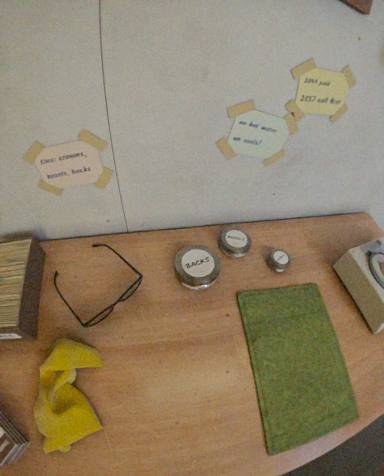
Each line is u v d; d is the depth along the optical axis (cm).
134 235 47.5
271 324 36.3
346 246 51.1
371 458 49.3
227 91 29.3
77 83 23.9
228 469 20.5
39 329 31.5
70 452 19.5
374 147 42.0
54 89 23.5
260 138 36.6
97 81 24.5
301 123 35.4
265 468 20.4
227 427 25.1
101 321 34.4
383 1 15.5
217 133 34.7
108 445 21.5
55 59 20.5
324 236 52.7
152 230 50.2
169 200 44.3
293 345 33.8
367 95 31.2
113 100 27.2
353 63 26.2
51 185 35.0
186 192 43.5
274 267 43.9
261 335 34.9
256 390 29.0
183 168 39.0
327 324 36.5
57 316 33.7
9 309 27.3
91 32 19.3
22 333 27.2
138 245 45.8
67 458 18.6
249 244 45.4
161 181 40.2
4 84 20.1
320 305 39.2
